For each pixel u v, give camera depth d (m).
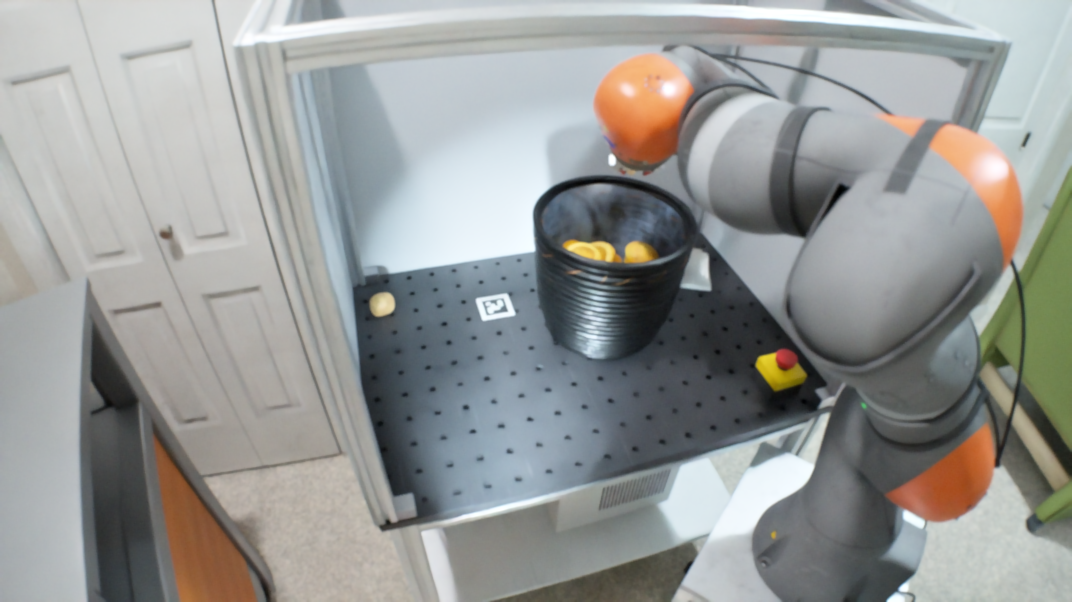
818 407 1.034
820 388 1.076
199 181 1.117
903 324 0.373
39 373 0.644
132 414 0.879
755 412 1.028
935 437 0.555
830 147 0.466
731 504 1.032
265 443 1.667
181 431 1.538
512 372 1.084
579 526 1.424
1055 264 1.533
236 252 1.246
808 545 0.838
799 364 1.124
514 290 1.256
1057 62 1.619
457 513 0.870
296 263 0.513
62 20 0.824
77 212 1.057
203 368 1.422
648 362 1.113
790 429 1.069
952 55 0.587
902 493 0.645
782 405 1.042
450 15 0.435
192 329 1.336
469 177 1.191
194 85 0.999
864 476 0.778
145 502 0.761
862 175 0.434
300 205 0.479
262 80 0.404
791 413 1.028
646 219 1.143
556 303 1.030
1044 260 1.581
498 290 1.253
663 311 1.040
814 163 0.476
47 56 0.850
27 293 1.090
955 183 0.368
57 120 0.929
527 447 0.955
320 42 0.400
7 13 0.781
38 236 1.025
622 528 1.423
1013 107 1.702
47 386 0.630
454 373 1.069
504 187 1.233
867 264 0.377
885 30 0.540
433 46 0.430
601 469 0.928
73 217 1.066
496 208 1.260
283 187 0.463
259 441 1.654
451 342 1.136
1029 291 1.662
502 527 1.412
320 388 1.588
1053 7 1.461
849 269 0.385
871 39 0.548
